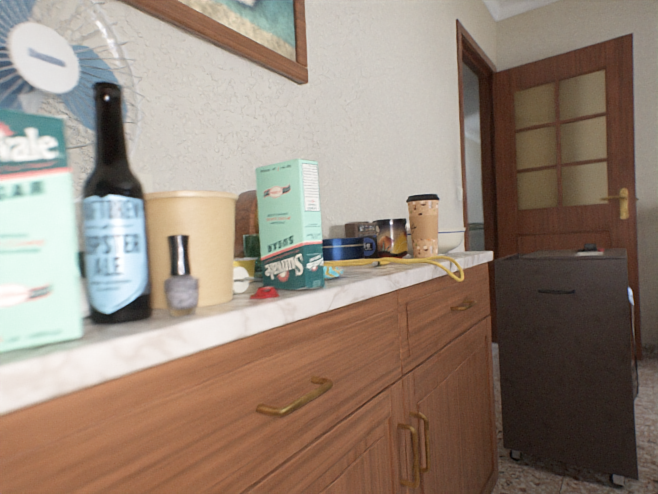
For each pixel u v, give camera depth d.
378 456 0.698
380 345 0.704
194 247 0.464
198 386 0.401
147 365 0.351
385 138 1.697
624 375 1.406
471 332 1.141
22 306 0.313
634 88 2.855
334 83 1.398
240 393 0.444
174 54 0.894
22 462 0.285
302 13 1.218
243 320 0.439
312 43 1.303
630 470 1.413
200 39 0.951
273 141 1.141
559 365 1.509
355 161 1.497
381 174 1.660
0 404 0.269
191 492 0.392
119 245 0.393
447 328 0.975
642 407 2.069
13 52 0.422
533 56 3.176
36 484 0.292
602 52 2.764
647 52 2.812
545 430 1.546
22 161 0.318
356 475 0.640
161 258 0.465
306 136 1.263
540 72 2.985
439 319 0.934
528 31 3.188
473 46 2.737
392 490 0.744
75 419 0.316
